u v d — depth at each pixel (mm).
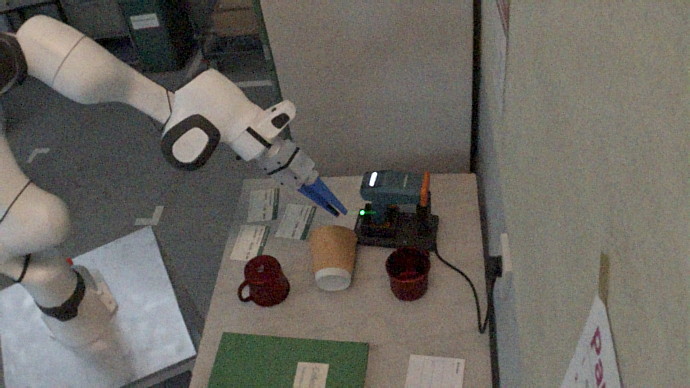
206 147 980
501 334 1027
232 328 1189
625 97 344
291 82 1394
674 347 265
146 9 3220
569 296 510
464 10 1209
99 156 3052
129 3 3200
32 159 3130
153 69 3559
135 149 3048
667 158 280
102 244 2580
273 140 1024
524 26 705
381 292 1208
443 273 1221
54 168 3038
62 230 1022
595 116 417
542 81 616
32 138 3284
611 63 368
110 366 1177
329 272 1171
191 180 2809
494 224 1152
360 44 1299
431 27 1249
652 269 303
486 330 1109
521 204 800
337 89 1397
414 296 1168
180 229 2586
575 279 489
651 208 306
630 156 341
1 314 1309
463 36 1256
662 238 289
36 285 1080
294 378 1073
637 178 329
